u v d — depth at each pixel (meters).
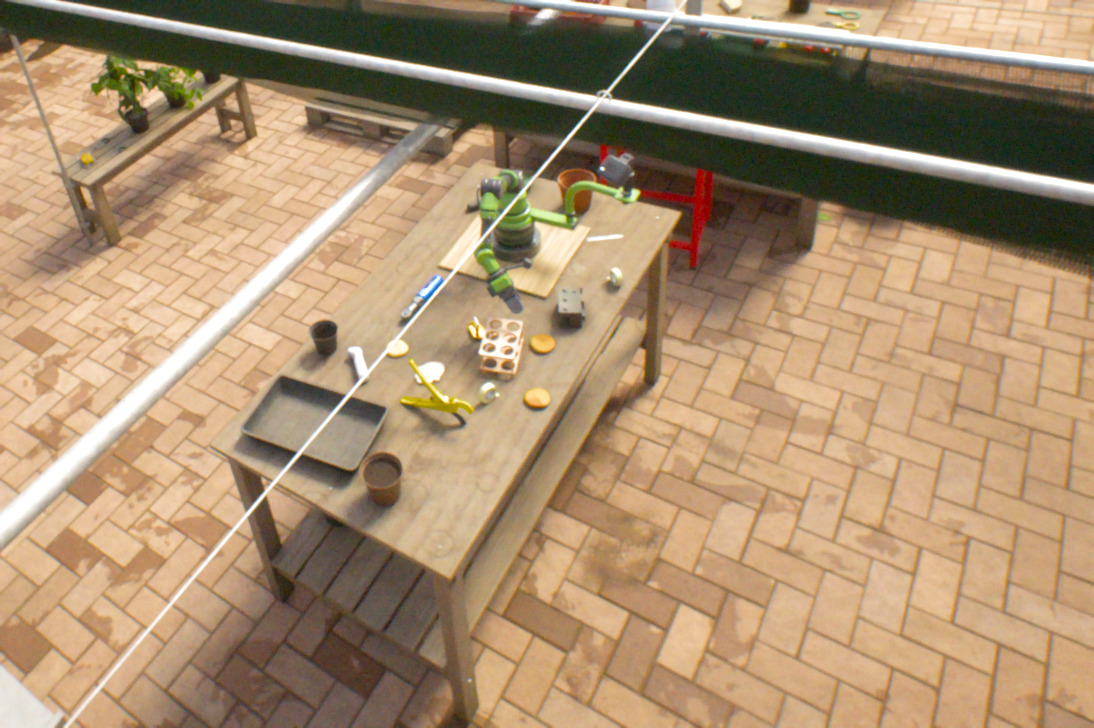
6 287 4.771
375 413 2.580
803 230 3.952
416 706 2.667
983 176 0.901
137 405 1.055
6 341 4.398
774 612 2.719
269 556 2.871
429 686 2.708
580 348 2.674
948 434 3.116
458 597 2.297
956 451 3.059
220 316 1.155
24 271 4.866
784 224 4.152
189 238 4.862
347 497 2.377
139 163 5.632
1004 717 2.394
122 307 4.468
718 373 3.504
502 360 2.655
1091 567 2.672
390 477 2.313
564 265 2.975
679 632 2.716
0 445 3.833
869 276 3.793
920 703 2.453
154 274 4.648
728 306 3.788
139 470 3.590
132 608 3.089
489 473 2.365
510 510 2.877
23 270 4.876
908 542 2.828
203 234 4.871
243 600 3.044
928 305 3.610
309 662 2.831
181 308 4.383
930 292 3.663
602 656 2.696
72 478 0.992
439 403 2.514
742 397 3.392
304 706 2.721
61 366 4.180
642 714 2.546
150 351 4.161
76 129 6.165
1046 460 2.977
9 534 0.939
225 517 3.333
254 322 4.208
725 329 3.686
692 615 2.751
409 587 2.719
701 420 3.336
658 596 2.817
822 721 2.457
